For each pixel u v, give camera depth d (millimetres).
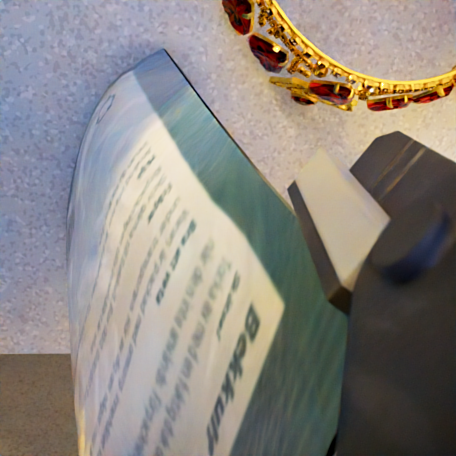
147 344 112
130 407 116
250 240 86
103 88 235
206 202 103
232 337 86
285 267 72
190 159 119
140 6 226
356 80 205
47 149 241
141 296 117
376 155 66
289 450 61
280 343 69
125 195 142
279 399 66
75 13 223
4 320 269
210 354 94
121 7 225
